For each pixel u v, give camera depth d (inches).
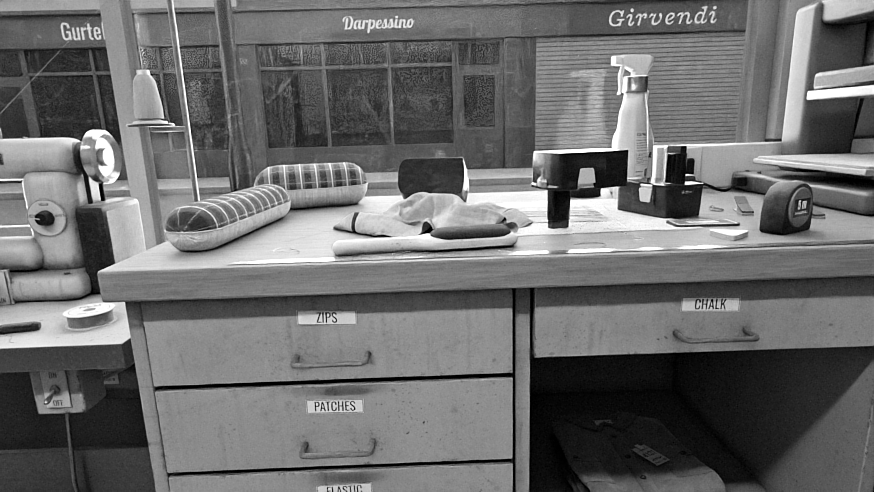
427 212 35.51
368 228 32.58
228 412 28.99
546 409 52.17
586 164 31.44
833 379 32.90
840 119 44.91
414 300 27.82
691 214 35.77
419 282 26.72
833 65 43.94
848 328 28.67
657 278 26.93
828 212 35.90
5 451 46.66
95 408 56.76
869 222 32.25
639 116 42.87
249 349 28.22
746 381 42.10
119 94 51.20
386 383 28.83
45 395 34.48
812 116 44.80
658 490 37.50
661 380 55.29
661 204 35.23
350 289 26.72
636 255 26.66
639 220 35.04
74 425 57.13
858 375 30.95
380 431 29.44
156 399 28.74
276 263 26.71
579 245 28.61
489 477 30.21
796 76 45.60
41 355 32.48
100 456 46.70
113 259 42.09
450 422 29.41
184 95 46.91
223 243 31.24
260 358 28.35
